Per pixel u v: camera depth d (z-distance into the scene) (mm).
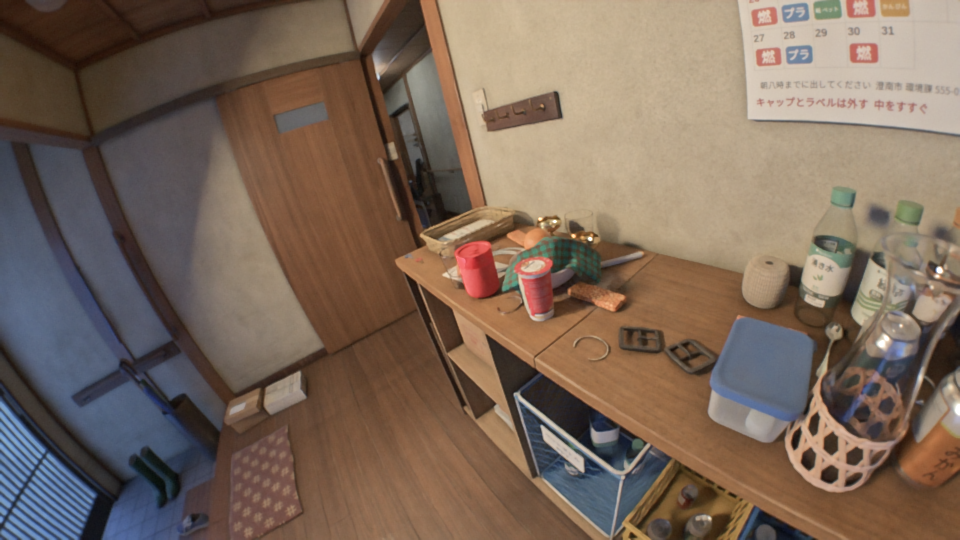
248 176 1550
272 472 1191
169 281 1382
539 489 1008
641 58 532
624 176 707
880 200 281
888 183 263
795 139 370
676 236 656
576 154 799
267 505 1011
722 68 418
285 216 1750
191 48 1152
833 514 144
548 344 506
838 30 235
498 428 1258
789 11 278
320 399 1697
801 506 168
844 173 320
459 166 4299
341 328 2141
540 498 973
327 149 1818
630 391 375
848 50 237
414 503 1029
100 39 707
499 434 1227
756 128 419
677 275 590
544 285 533
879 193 280
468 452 1230
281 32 1461
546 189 958
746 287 444
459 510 981
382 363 1943
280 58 1514
